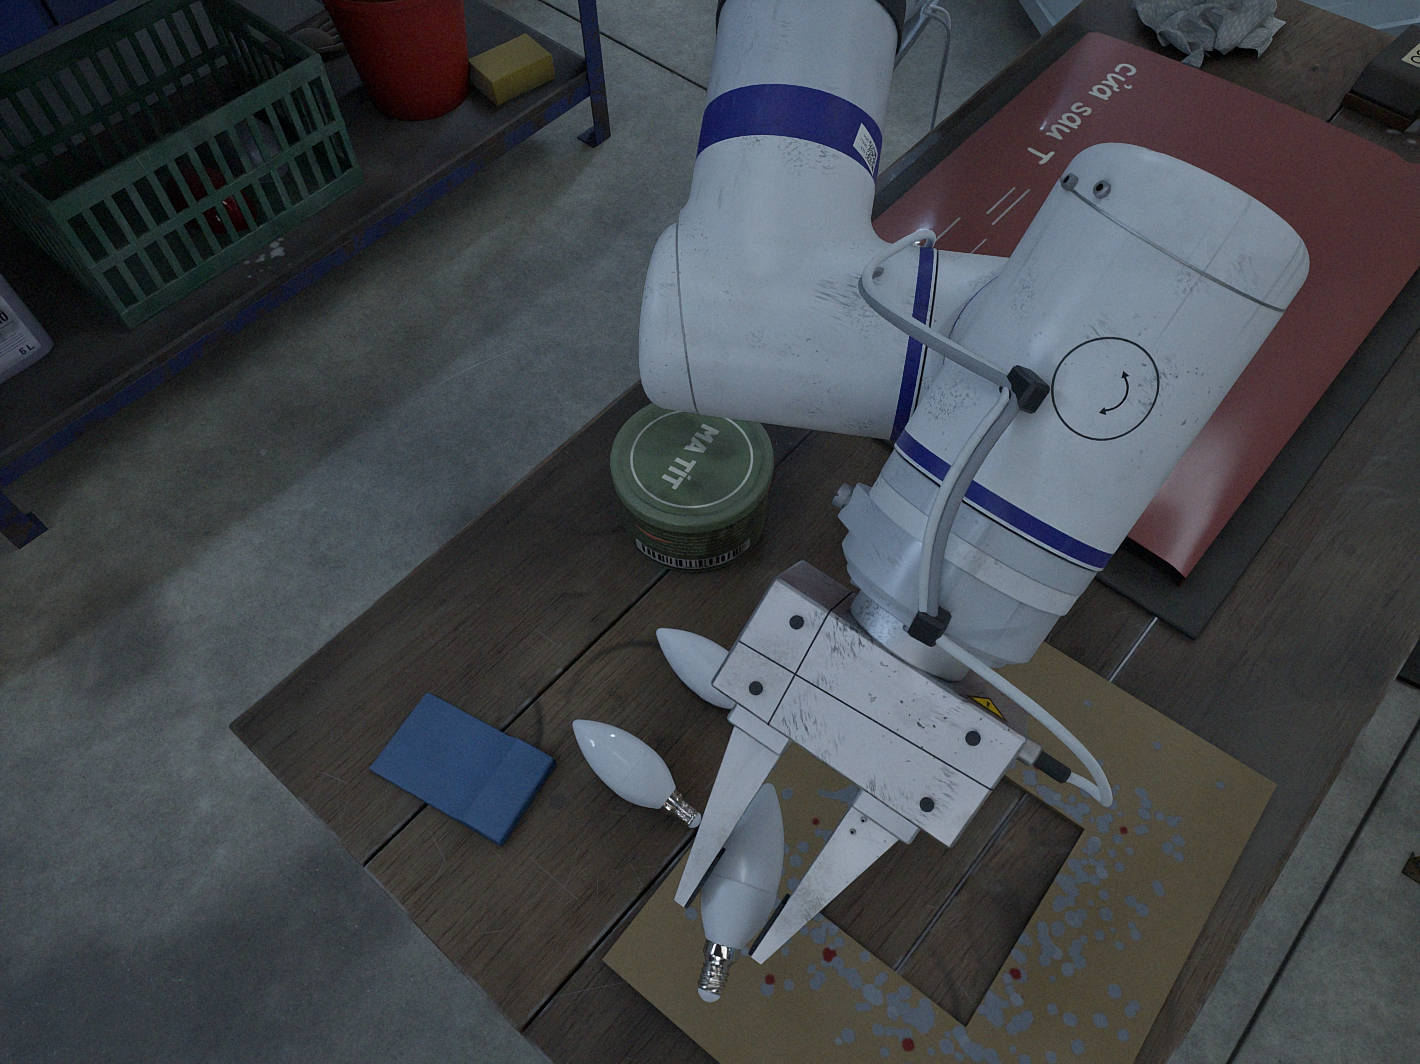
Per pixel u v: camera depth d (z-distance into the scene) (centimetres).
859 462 86.5
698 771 72.6
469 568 81.5
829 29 53.6
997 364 40.6
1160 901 67.3
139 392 186.2
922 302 51.1
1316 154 101.5
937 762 44.6
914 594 42.1
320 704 75.6
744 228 52.6
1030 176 100.7
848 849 48.3
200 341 189.8
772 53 53.6
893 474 43.8
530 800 71.2
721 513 75.2
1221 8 112.0
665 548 78.6
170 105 208.0
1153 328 38.2
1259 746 73.1
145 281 193.7
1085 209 39.3
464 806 70.7
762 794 53.8
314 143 195.3
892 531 43.0
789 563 81.4
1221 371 39.5
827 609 45.3
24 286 194.4
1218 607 78.4
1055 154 102.4
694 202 55.2
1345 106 109.7
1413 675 167.9
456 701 75.6
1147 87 107.5
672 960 65.7
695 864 50.8
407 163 211.8
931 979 65.3
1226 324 38.4
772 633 46.0
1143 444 39.7
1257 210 37.3
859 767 45.6
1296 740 73.3
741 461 77.8
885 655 44.7
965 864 69.0
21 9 139.6
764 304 51.8
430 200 212.7
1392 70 106.4
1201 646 77.2
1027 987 64.7
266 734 74.5
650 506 75.8
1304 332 89.9
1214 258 37.5
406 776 72.4
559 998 65.0
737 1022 63.8
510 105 221.3
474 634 78.5
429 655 77.6
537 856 69.6
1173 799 70.8
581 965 67.1
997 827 70.4
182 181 180.0
